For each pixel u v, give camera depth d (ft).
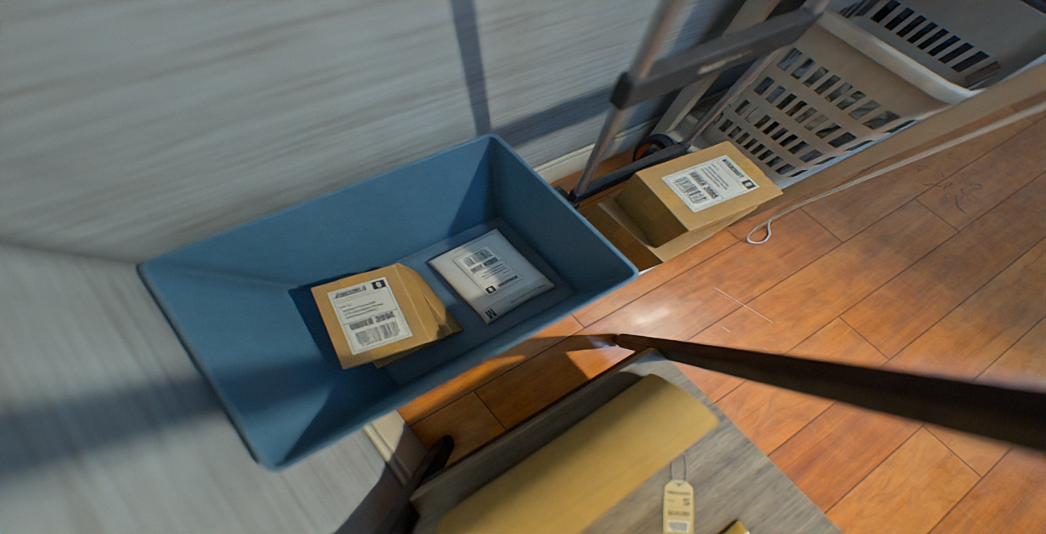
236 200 1.012
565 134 1.689
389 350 1.213
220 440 0.858
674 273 2.047
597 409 1.090
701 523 1.072
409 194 1.321
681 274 2.049
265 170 0.959
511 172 1.348
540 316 1.501
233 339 1.028
